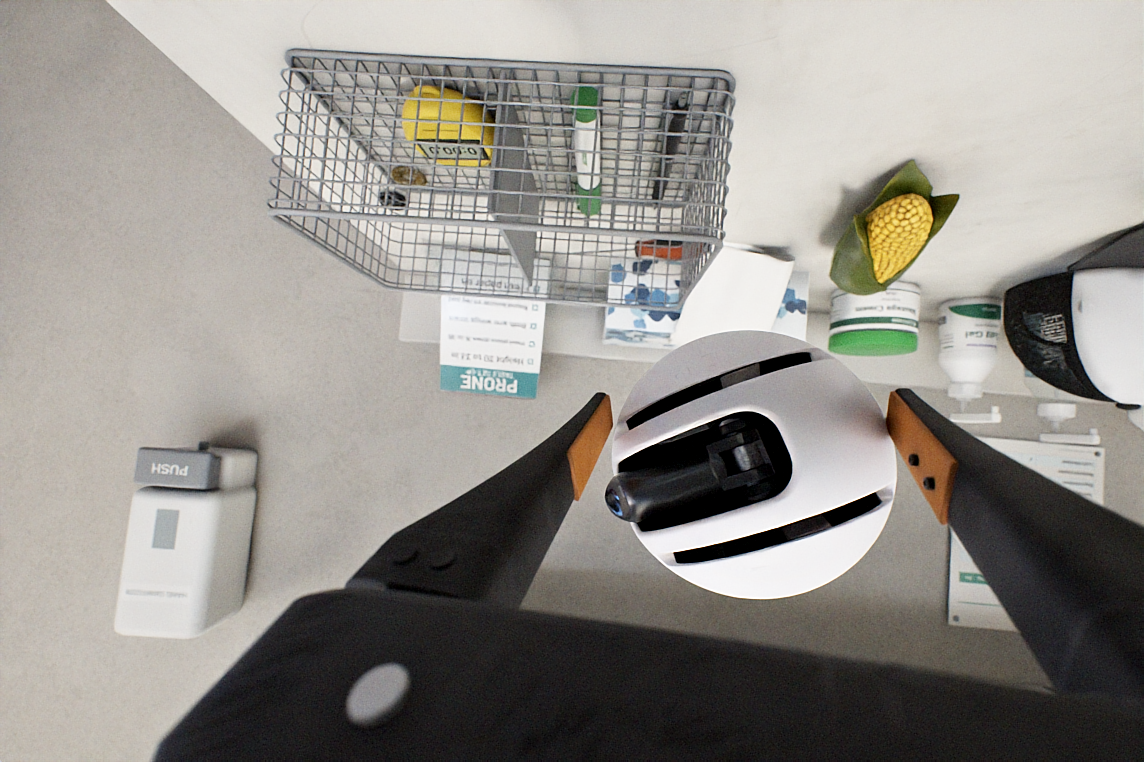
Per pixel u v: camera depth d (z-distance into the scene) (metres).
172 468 0.594
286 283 0.710
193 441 0.697
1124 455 0.727
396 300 0.713
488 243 0.543
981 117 0.274
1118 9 0.202
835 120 0.285
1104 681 0.052
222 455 0.633
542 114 0.298
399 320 0.712
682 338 0.547
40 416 0.694
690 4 0.216
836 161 0.326
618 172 0.360
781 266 0.471
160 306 0.705
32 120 0.713
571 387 0.713
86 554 0.686
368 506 0.698
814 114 0.281
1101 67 0.233
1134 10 0.200
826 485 0.106
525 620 0.053
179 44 0.271
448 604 0.057
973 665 0.707
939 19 0.215
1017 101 0.260
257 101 0.316
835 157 0.322
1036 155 0.305
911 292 0.550
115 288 0.704
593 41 0.241
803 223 0.424
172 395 0.699
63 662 0.679
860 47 0.232
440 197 0.434
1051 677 0.061
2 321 0.699
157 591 0.593
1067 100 0.257
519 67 0.258
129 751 0.676
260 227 0.713
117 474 0.692
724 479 0.126
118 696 0.679
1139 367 0.417
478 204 0.442
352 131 0.340
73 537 0.687
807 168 0.337
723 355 0.123
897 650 0.706
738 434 0.126
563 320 0.697
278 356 0.705
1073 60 0.231
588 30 0.234
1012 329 0.549
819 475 0.106
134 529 0.596
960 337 0.587
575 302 0.407
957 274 0.515
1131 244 0.391
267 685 0.050
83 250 0.706
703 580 0.125
